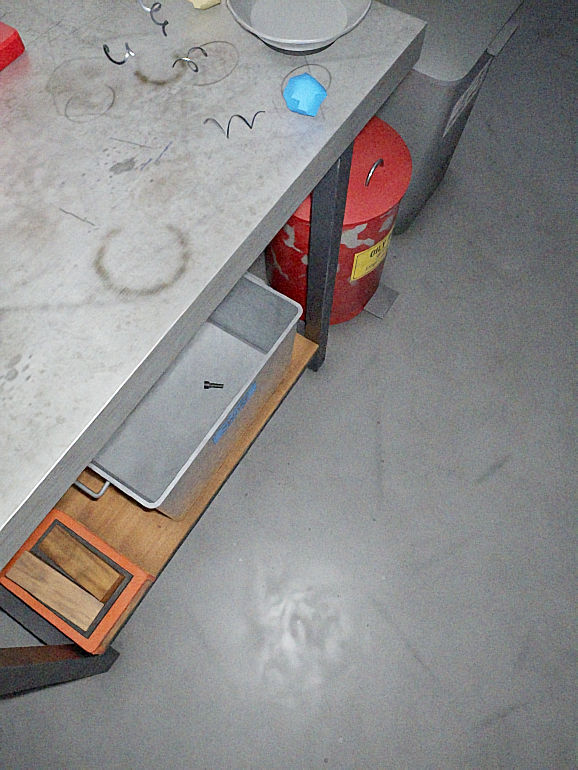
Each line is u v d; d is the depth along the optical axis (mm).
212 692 1114
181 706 1104
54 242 504
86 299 481
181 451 1140
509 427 1336
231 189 529
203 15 628
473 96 1338
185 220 515
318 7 614
